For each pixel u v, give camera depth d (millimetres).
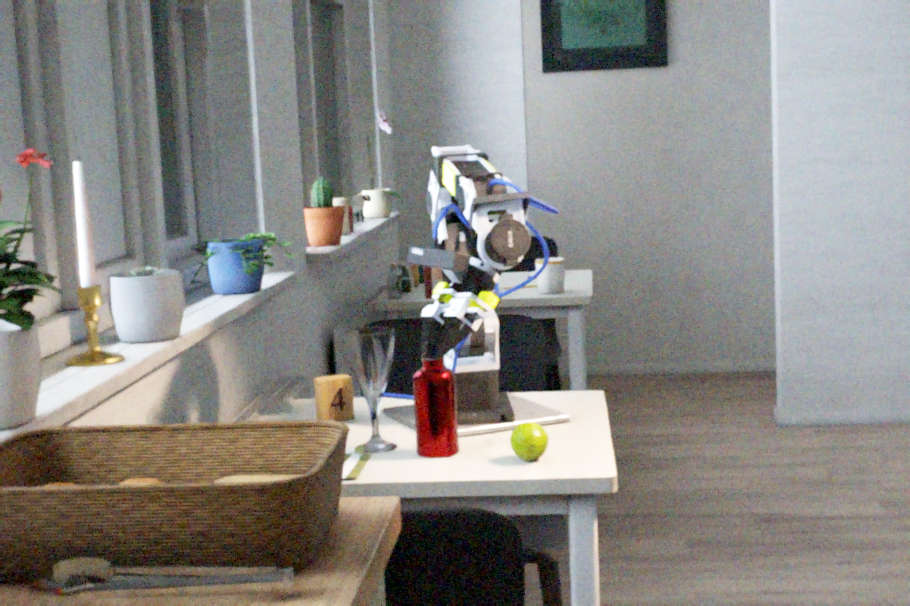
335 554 1332
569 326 3960
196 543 1259
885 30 5301
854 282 5434
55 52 2212
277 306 3295
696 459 5065
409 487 1986
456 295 2116
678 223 6622
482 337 2310
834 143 5372
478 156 2333
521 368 3073
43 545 1272
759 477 4781
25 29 2164
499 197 2113
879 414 5481
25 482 1483
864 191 5386
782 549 3996
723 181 6579
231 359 2844
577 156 6622
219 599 1219
